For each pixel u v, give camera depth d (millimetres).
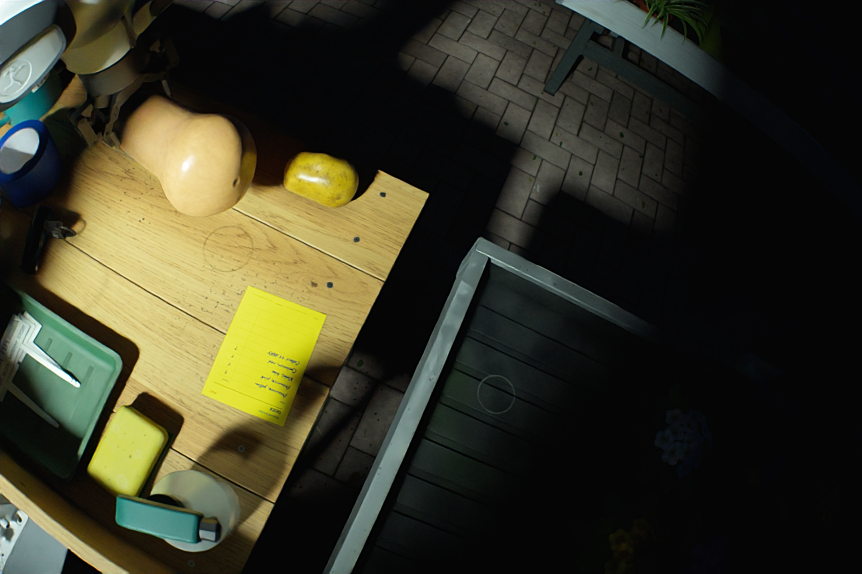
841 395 1935
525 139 2002
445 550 710
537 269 836
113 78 404
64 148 651
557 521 760
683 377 914
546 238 1841
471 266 812
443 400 804
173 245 638
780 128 1469
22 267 554
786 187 1915
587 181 1992
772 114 1445
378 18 2112
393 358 1556
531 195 1900
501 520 744
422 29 2136
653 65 2446
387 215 723
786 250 2170
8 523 491
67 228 580
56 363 540
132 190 653
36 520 369
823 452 930
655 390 886
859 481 927
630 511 672
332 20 2050
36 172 567
